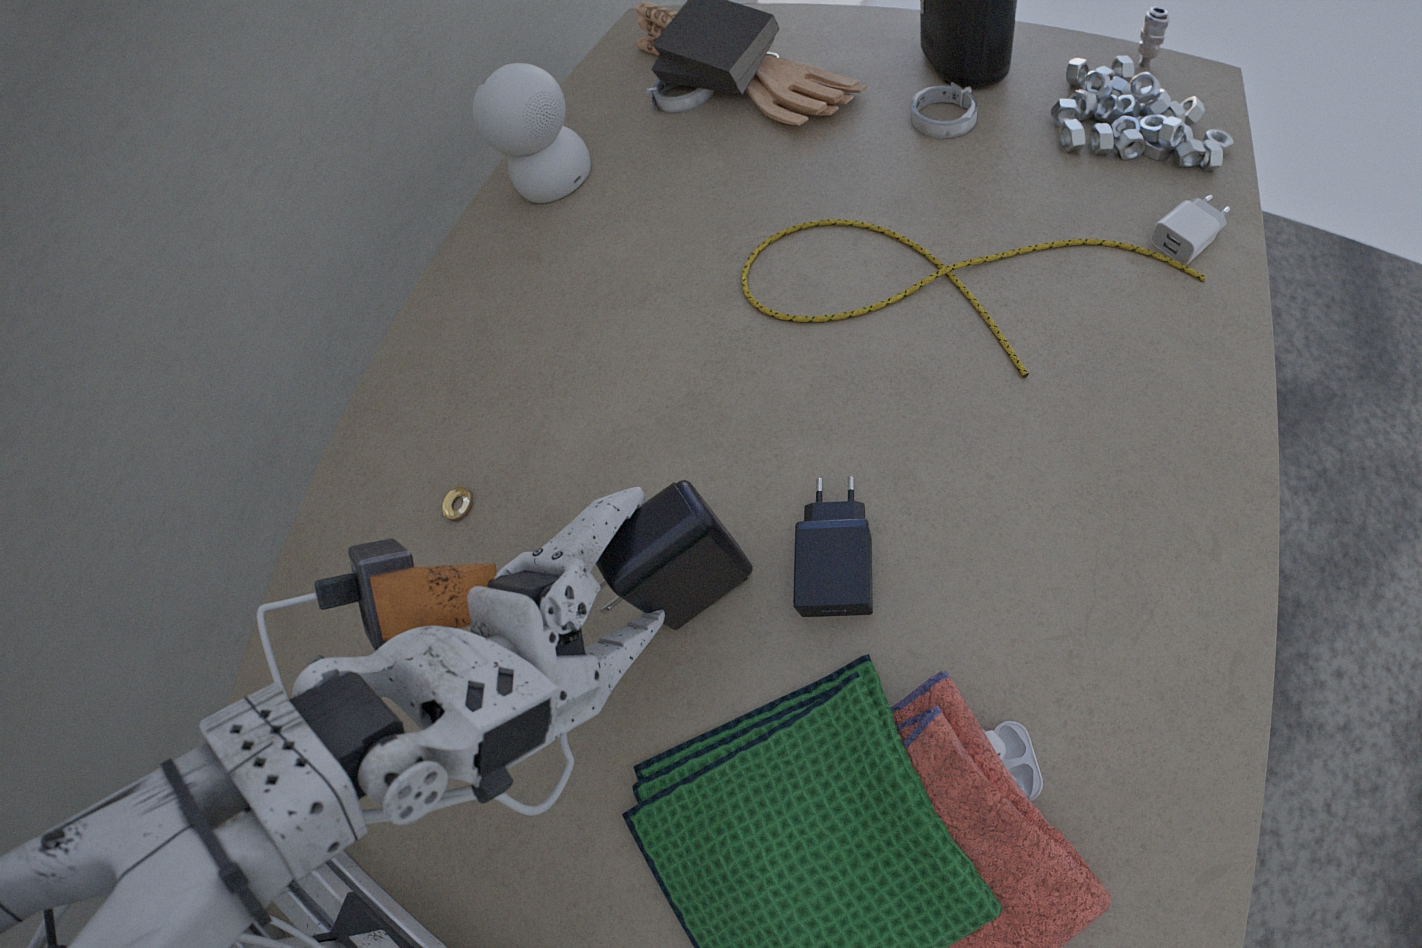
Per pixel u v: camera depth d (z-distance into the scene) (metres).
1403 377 1.421
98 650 0.293
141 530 0.322
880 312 0.440
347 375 0.501
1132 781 0.345
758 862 0.303
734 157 0.496
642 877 0.322
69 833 0.092
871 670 0.348
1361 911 1.035
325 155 0.401
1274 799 1.108
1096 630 0.372
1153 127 0.480
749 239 0.463
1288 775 1.122
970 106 0.497
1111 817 0.339
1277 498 0.401
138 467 0.312
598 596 0.373
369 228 0.476
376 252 0.493
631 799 0.336
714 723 0.351
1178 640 0.370
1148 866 0.330
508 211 0.482
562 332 0.436
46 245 0.211
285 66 0.330
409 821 0.166
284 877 0.132
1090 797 0.342
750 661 0.363
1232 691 0.361
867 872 0.303
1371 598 1.235
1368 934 1.021
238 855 0.118
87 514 0.277
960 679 0.362
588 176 0.493
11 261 0.193
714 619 0.370
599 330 0.436
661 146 0.504
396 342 0.437
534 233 0.471
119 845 0.099
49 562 0.252
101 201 0.236
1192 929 0.318
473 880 0.316
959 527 0.390
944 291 0.447
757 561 0.381
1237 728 0.354
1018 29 0.572
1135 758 0.349
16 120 0.171
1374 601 1.233
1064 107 0.491
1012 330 0.437
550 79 0.407
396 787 0.156
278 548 0.459
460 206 0.581
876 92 0.527
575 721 0.252
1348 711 1.160
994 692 0.360
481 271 0.459
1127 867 0.330
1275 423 0.419
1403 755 1.131
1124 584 0.381
